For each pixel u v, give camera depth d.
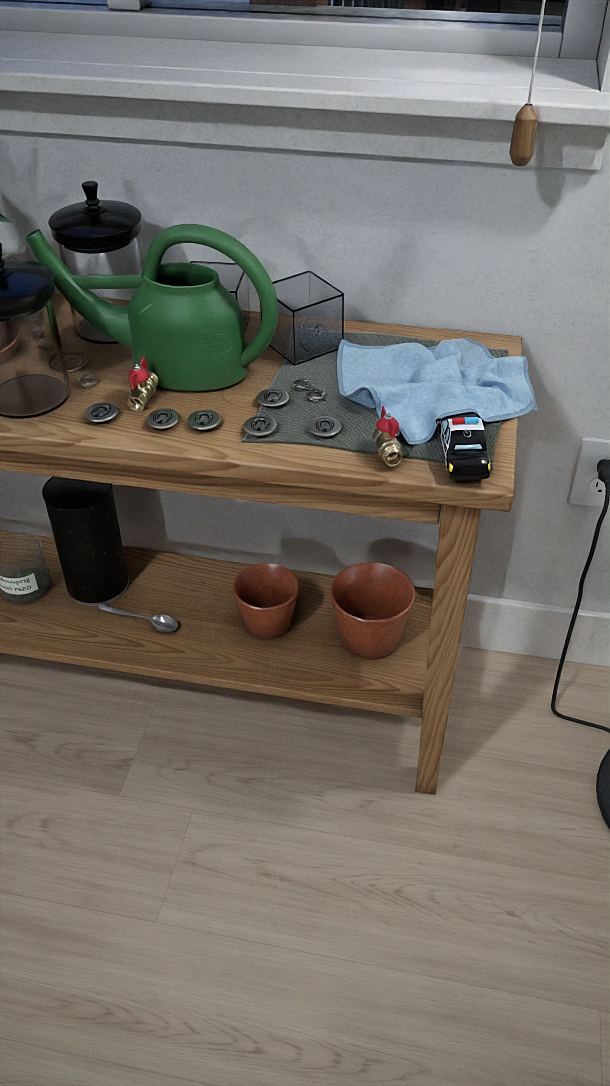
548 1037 1.154
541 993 1.194
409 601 1.346
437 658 1.205
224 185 1.177
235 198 1.185
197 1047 1.147
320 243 1.203
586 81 1.047
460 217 1.145
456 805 1.399
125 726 1.509
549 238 1.140
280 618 1.372
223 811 1.392
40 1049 1.146
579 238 1.133
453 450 0.974
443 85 1.038
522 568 1.505
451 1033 1.158
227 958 1.229
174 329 1.060
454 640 1.176
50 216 1.253
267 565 1.415
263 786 1.424
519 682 1.575
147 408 1.091
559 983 1.203
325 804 1.401
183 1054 1.141
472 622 1.590
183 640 1.408
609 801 1.383
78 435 1.051
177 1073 1.125
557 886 1.302
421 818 1.383
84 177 1.207
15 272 1.006
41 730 1.504
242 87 1.041
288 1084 1.116
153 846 1.350
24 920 1.268
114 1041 1.152
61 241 1.113
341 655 1.384
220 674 1.358
